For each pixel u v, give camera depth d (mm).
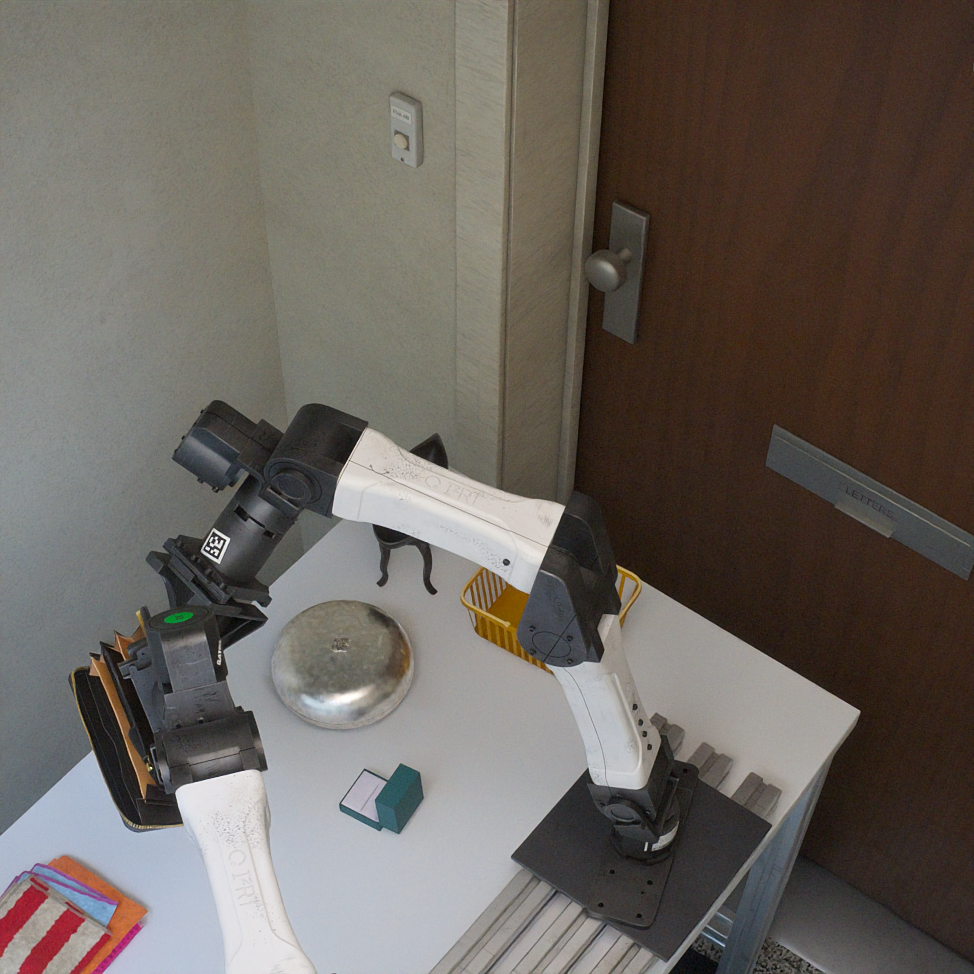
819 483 1958
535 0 1598
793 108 1630
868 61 1529
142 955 1557
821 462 1933
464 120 1720
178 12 1779
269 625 1838
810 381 1868
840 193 1661
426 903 1607
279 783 1699
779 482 2017
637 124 1793
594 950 1574
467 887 1621
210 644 1212
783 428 1950
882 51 1510
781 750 1735
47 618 2159
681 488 2158
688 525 2198
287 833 1658
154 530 2274
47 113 1691
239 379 2265
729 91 1673
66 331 1904
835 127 1609
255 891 1068
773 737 1746
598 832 1614
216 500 2371
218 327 2161
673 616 1856
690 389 2020
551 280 1951
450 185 1828
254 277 2172
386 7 1706
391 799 1612
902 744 2180
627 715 1425
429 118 1777
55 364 1917
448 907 1605
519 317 1931
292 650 1734
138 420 2115
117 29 1712
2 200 1702
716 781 1664
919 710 2109
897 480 1872
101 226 1862
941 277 1639
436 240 1909
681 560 2259
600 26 1705
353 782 1702
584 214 1903
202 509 2352
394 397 2187
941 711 2079
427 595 1871
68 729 2336
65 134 1732
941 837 2253
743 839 1609
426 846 1652
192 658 1189
